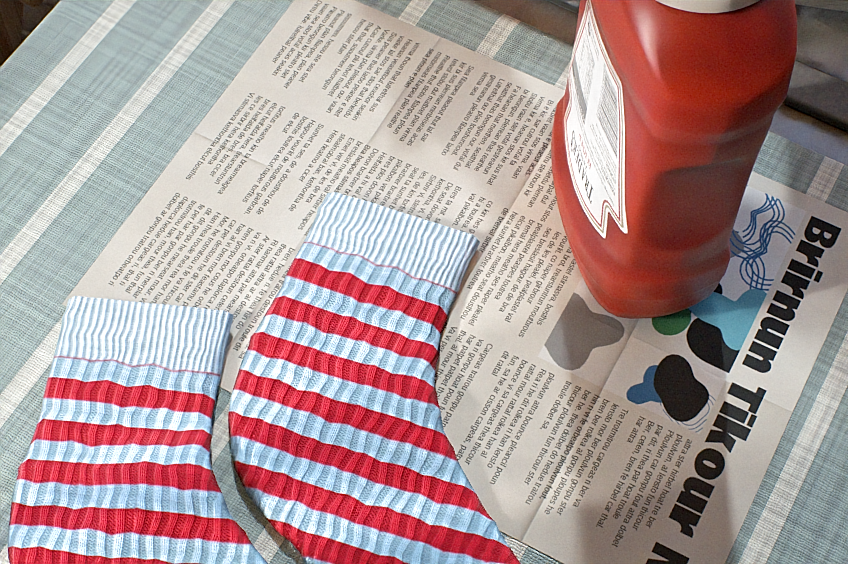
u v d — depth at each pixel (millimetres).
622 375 478
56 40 549
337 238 498
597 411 472
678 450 465
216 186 515
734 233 507
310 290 487
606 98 421
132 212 509
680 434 468
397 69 543
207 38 550
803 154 525
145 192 514
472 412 471
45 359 479
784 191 516
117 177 517
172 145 524
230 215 509
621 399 474
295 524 446
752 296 494
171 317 481
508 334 486
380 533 444
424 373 470
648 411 472
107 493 445
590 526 451
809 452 465
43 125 528
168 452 450
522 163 521
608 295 471
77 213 509
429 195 514
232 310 489
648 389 476
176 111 532
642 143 404
